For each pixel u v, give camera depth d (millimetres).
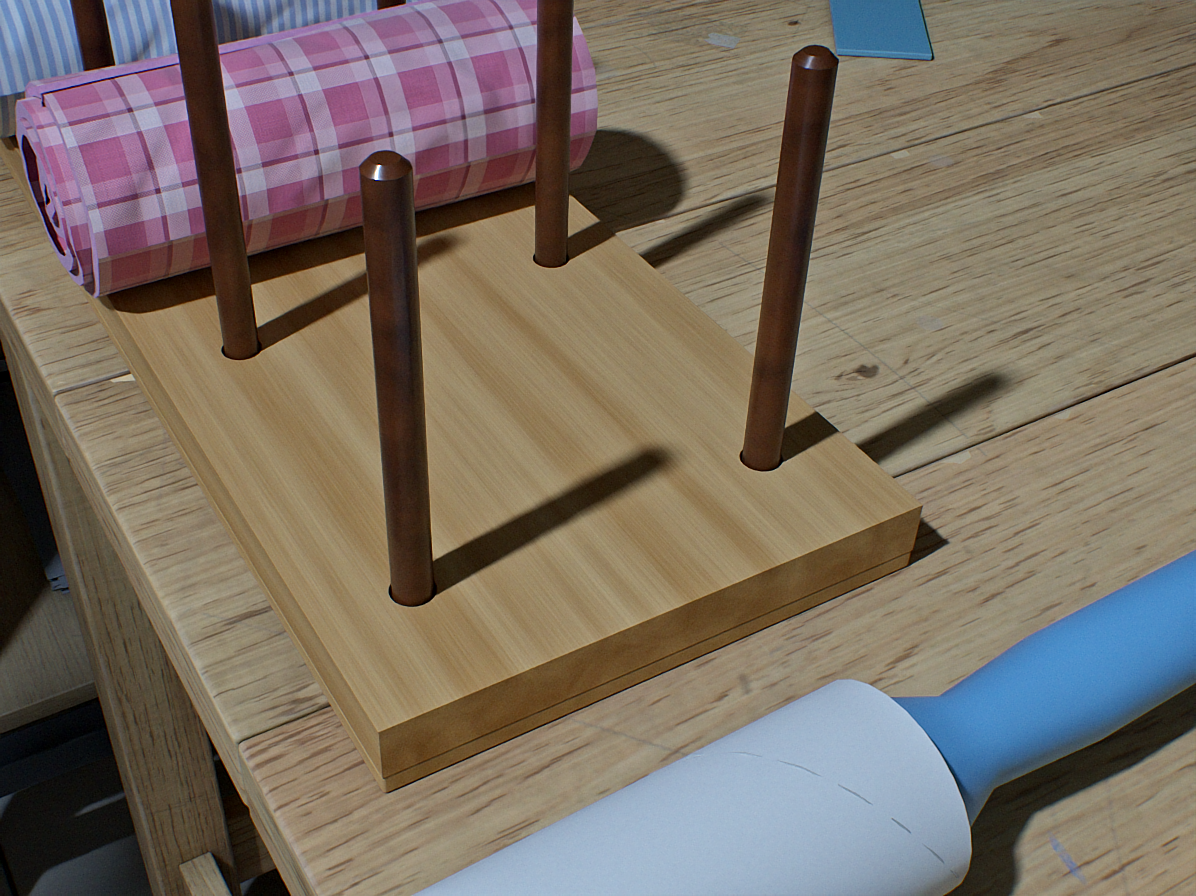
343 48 435
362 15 450
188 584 379
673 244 511
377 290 290
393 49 438
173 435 417
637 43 635
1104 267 507
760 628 371
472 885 262
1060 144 574
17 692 1046
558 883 260
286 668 358
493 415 401
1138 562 395
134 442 422
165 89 414
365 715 321
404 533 331
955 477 420
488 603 346
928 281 497
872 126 582
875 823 277
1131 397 451
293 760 337
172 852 944
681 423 400
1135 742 348
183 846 946
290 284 447
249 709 348
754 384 372
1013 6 675
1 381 1294
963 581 387
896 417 440
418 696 324
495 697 331
